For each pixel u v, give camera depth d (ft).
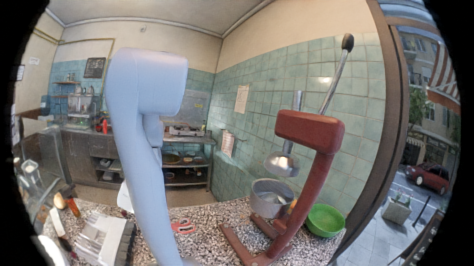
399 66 0.662
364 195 1.182
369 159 1.152
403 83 0.647
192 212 1.445
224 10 4.113
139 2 2.605
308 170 2.139
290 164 0.861
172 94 0.304
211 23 5.274
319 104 2.045
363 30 0.983
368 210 1.063
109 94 0.200
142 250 0.611
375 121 1.109
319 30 1.829
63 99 2.244
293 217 0.740
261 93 3.546
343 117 1.623
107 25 2.841
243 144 4.145
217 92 6.524
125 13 2.960
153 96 0.279
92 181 2.880
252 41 4.062
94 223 0.483
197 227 1.205
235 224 1.379
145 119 0.651
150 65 0.249
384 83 0.910
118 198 0.753
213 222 1.352
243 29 4.714
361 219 1.147
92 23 2.056
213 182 6.176
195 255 0.800
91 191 2.720
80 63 2.564
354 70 1.365
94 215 0.558
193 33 5.820
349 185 1.371
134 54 0.222
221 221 1.398
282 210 0.850
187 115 6.905
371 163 1.110
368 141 1.204
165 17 4.345
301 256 0.819
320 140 0.636
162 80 0.274
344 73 1.546
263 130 3.389
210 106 7.287
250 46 4.161
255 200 0.937
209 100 7.382
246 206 1.794
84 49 2.439
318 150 0.655
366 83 1.205
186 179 5.975
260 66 3.627
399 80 0.706
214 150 6.254
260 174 3.324
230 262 0.790
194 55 6.263
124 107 0.237
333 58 1.692
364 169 1.199
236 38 5.231
